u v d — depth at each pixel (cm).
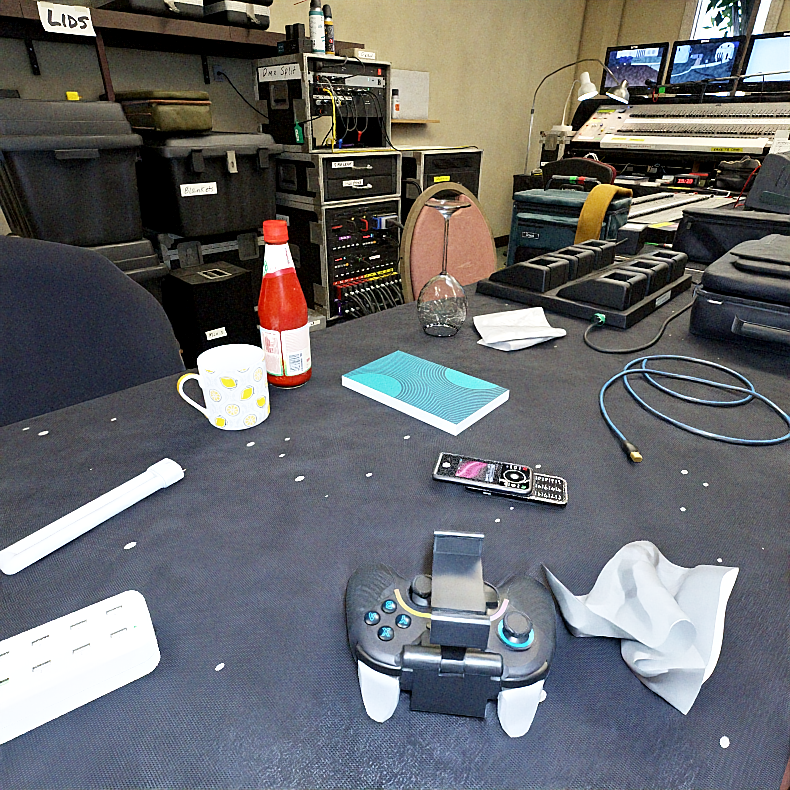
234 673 36.0
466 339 91.5
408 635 32.8
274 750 31.6
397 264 276.0
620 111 361.1
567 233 173.6
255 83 255.1
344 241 261.0
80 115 178.6
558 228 174.9
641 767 30.9
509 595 35.7
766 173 165.3
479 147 433.5
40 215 181.3
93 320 79.5
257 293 280.4
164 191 224.4
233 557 45.5
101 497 50.3
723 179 296.6
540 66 453.4
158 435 63.0
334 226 253.5
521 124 462.3
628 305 97.9
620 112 361.2
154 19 206.6
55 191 182.0
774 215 128.4
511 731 32.2
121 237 202.4
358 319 99.3
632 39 476.2
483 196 459.2
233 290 229.1
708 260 140.4
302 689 35.0
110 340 81.3
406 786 29.9
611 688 35.2
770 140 290.9
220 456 59.2
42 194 179.8
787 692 34.8
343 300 264.9
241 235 262.1
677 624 34.1
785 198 164.2
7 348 72.5
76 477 55.5
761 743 32.0
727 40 336.0
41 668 32.7
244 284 234.9
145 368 84.5
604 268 125.0
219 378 60.3
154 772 30.5
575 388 74.9
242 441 62.0
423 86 368.1
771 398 72.6
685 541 47.6
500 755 31.4
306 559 45.4
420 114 374.9
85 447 60.6
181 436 62.8
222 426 63.7
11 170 172.1
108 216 196.2
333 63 237.4
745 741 32.1
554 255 115.8
